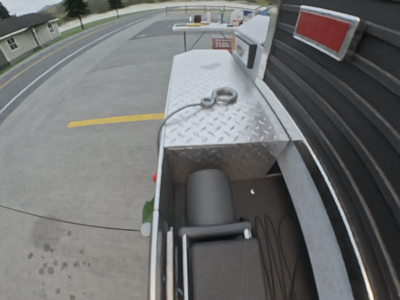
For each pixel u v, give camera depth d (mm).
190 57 757
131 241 819
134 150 1308
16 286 481
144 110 1691
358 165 172
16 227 760
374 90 134
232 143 353
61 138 1444
